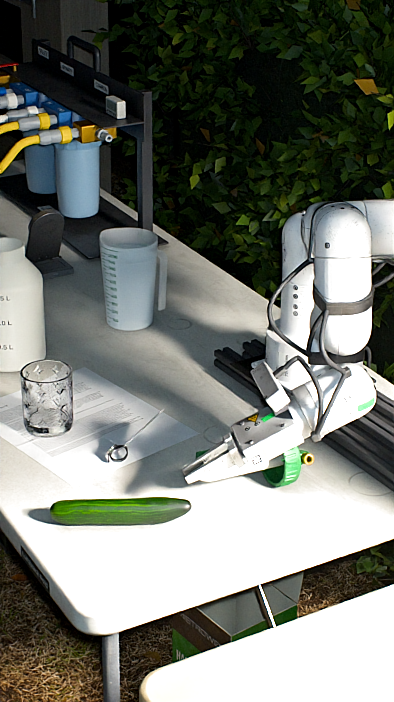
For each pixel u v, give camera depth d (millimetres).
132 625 1669
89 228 2844
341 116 2393
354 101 2557
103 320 2438
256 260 3044
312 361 1842
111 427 2070
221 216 3149
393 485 1898
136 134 2672
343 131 2409
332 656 1568
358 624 1624
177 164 3145
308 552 1778
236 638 2294
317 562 1795
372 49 2323
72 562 1739
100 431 2058
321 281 1766
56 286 2581
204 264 2692
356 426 2054
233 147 2882
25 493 1892
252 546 1776
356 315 1756
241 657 1565
